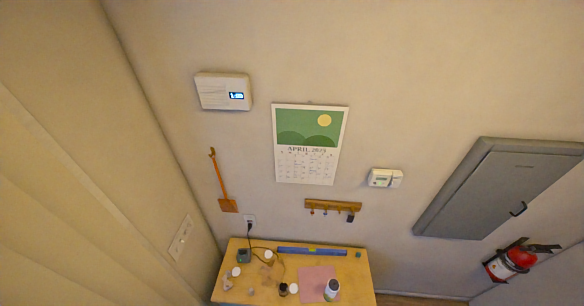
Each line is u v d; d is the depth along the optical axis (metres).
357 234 1.315
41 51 0.474
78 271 0.536
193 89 0.754
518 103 0.693
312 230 1.327
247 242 1.421
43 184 0.447
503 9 0.537
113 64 0.651
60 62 0.512
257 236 1.437
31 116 0.452
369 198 1.075
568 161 0.763
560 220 1.068
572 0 0.515
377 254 1.469
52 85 0.499
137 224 0.786
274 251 1.377
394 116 0.760
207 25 0.615
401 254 1.441
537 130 0.751
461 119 0.747
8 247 0.412
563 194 0.947
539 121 0.728
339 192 1.063
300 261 1.332
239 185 1.090
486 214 1.000
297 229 1.334
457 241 1.276
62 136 0.526
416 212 1.120
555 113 0.705
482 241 1.254
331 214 1.195
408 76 0.665
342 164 0.935
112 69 0.649
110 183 0.665
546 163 0.777
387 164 0.914
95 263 0.563
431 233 1.145
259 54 0.657
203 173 1.051
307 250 1.332
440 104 0.717
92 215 0.548
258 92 0.741
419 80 0.670
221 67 0.693
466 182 0.873
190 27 0.623
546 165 0.783
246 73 0.700
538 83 0.647
